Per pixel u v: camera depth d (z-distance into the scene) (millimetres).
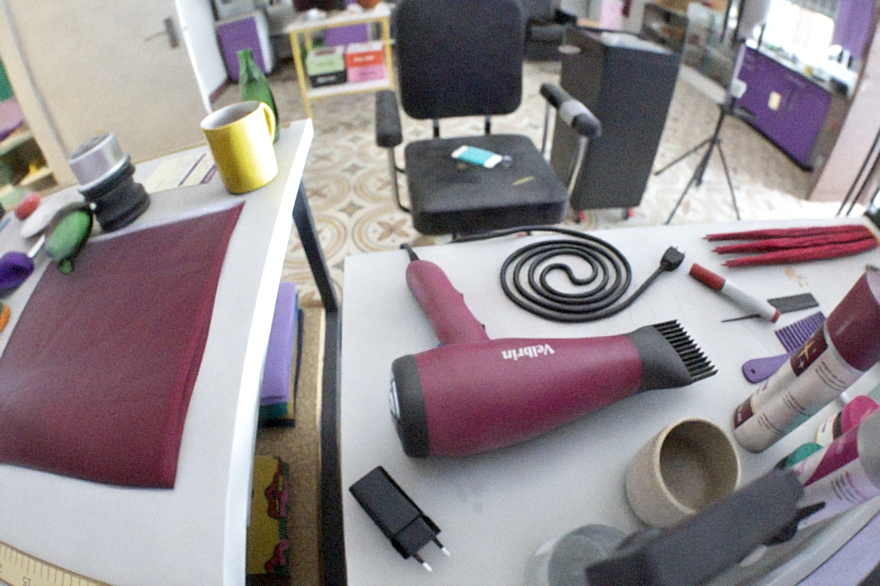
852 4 1305
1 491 179
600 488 277
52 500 188
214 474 221
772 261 429
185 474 219
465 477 294
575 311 398
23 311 328
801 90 1972
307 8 2185
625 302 399
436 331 354
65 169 1521
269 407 607
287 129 574
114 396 247
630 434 306
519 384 261
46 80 1152
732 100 1233
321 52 2505
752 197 1928
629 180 1557
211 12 3149
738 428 282
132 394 250
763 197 1933
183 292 332
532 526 262
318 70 2467
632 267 444
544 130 1281
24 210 483
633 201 1648
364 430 326
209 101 3321
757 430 257
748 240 474
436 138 1330
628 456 292
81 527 179
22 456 200
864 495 108
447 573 241
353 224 1809
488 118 1398
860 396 223
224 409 255
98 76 1251
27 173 1582
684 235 483
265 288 351
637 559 93
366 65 2497
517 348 281
